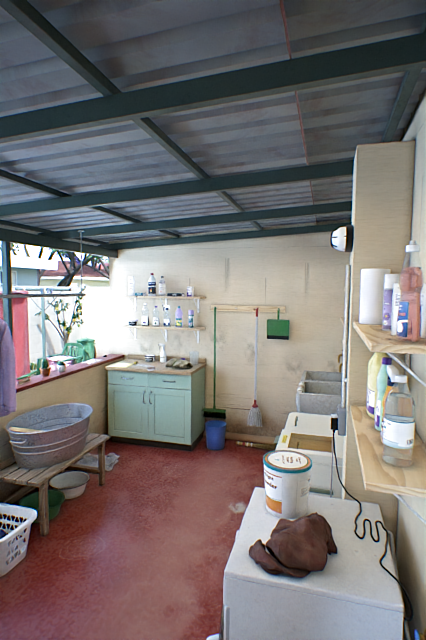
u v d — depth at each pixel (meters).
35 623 2.157
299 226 4.418
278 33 1.169
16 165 2.172
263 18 1.117
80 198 2.637
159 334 4.954
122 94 1.360
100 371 4.588
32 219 3.581
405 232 1.713
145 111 1.343
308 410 3.454
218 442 4.478
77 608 2.260
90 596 2.349
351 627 1.248
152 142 1.951
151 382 4.457
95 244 5.043
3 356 2.458
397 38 1.132
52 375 3.843
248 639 1.342
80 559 2.668
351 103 1.633
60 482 3.607
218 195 3.097
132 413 4.558
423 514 1.359
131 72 1.334
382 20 1.134
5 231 3.261
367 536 1.542
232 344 4.720
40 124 1.451
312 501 1.793
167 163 2.293
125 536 2.919
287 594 1.294
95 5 1.055
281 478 1.632
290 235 4.451
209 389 4.837
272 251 4.516
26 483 2.837
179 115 1.720
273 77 1.227
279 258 4.501
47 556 2.695
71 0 1.003
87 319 10.076
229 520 3.133
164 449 4.502
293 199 3.290
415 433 1.462
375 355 1.644
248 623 1.338
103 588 2.413
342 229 1.817
